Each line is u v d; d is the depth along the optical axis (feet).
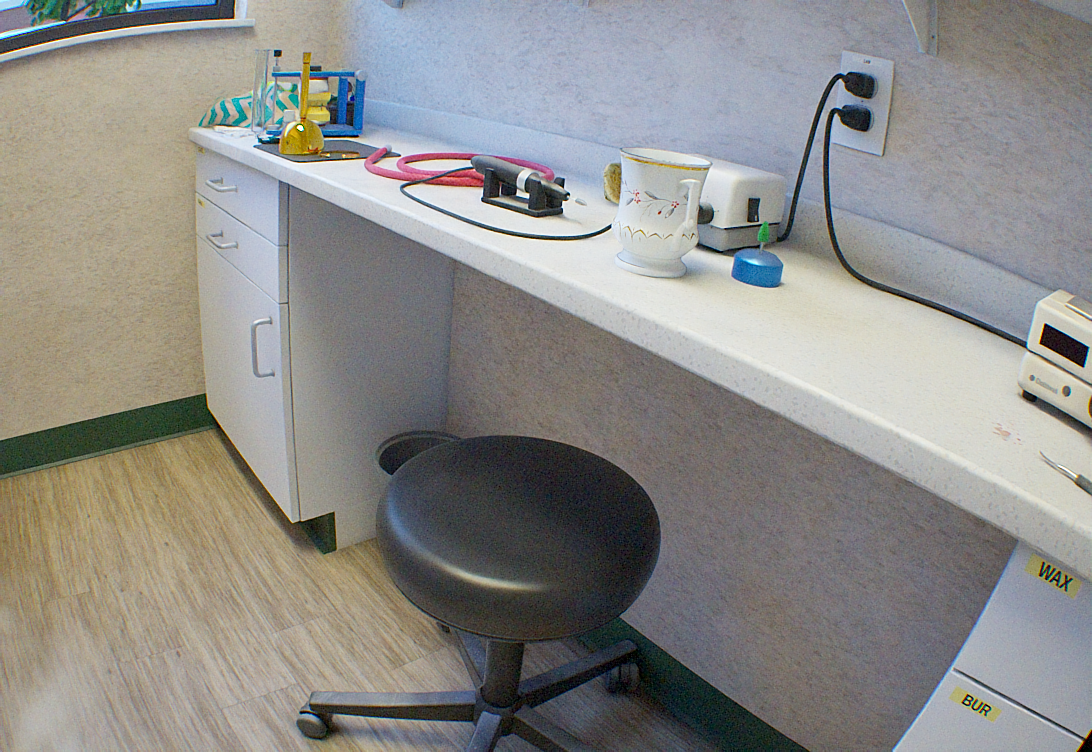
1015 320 2.044
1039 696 1.078
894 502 2.601
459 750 3.373
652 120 3.196
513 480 2.857
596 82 3.403
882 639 2.695
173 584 4.166
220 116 4.612
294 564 4.582
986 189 2.087
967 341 1.912
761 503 3.125
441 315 4.666
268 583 4.366
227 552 4.572
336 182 2.985
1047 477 1.162
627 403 3.666
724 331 1.732
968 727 1.251
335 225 3.942
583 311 1.964
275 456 4.439
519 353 4.262
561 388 4.034
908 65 2.204
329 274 4.031
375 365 4.469
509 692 3.143
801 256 2.597
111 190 4.737
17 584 3.674
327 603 4.289
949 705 1.307
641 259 2.105
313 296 4.014
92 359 5.084
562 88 3.586
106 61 4.284
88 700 3.038
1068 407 1.389
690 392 3.338
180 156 5.030
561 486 2.853
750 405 3.089
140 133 4.729
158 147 4.876
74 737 2.724
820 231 2.611
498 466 2.946
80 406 5.122
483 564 2.397
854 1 2.294
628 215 2.064
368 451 4.672
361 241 4.090
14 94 3.807
